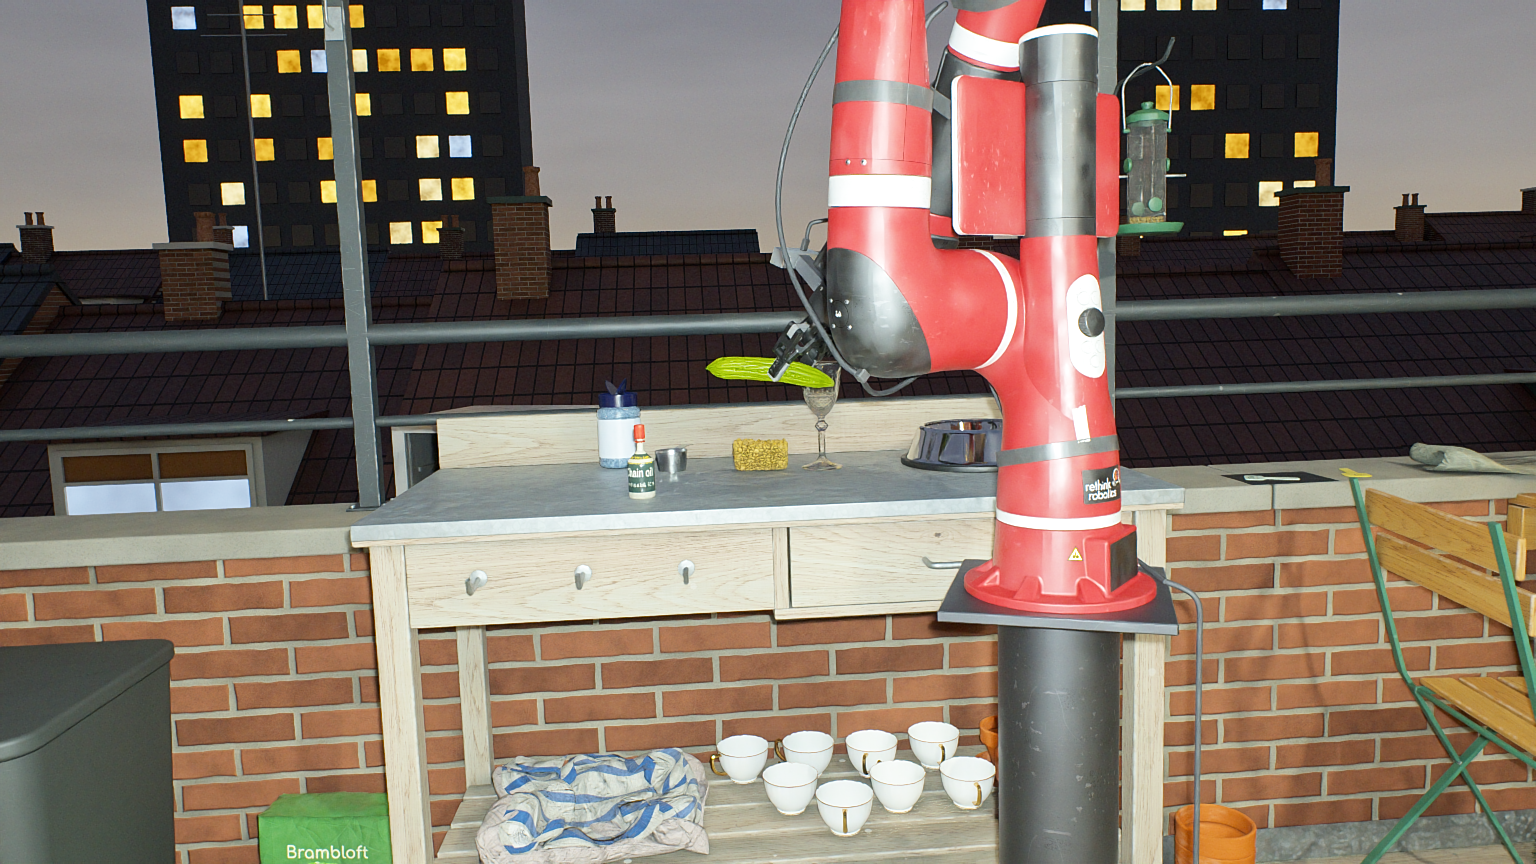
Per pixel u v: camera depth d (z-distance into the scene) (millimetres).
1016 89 1109
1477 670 2106
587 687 1958
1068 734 1131
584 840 1588
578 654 1950
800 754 1848
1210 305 2138
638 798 1712
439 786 1956
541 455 1864
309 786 1935
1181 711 2063
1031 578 1119
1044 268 1109
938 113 1195
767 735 1998
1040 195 1104
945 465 1646
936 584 1456
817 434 1901
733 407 1890
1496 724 1627
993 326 1117
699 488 1563
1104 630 1054
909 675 2008
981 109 1082
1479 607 1551
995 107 1092
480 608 1408
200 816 1925
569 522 1379
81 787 1458
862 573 1445
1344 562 2057
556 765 1771
